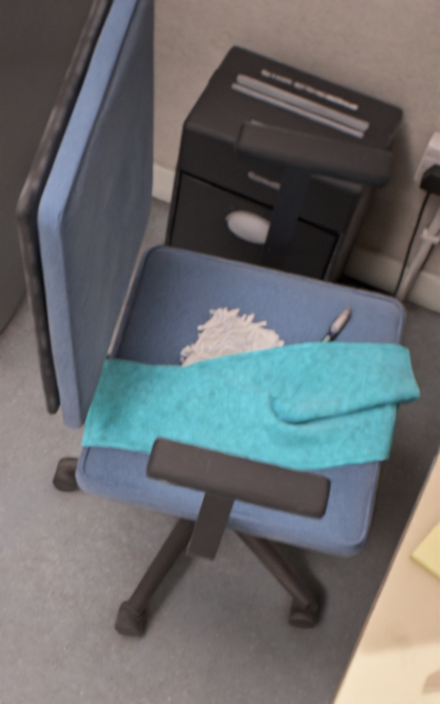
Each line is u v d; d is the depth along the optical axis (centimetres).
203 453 134.8
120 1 123.8
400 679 117.2
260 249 202.4
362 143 184.2
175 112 216.7
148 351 165.8
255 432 158.8
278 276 173.5
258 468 134.2
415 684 117.0
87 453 159.1
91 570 200.5
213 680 192.6
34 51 175.3
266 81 189.3
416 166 200.9
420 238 214.9
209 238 206.3
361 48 185.6
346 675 117.3
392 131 186.2
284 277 173.9
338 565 203.0
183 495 156.5
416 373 221.7
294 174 160.9
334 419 161.3
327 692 192.6
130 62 124.7
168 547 191.9
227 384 159.4
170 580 200.3
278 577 192.6
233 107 186.4
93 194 122.9
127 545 202.9
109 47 120.6
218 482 133.2
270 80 189.5
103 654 193.8
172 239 211.6
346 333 167.8
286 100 187.9
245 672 193.5
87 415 160.7
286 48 192.5
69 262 118.6
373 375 163.4
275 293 170.3
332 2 180.9
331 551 156.0
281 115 186.1
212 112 185.8
